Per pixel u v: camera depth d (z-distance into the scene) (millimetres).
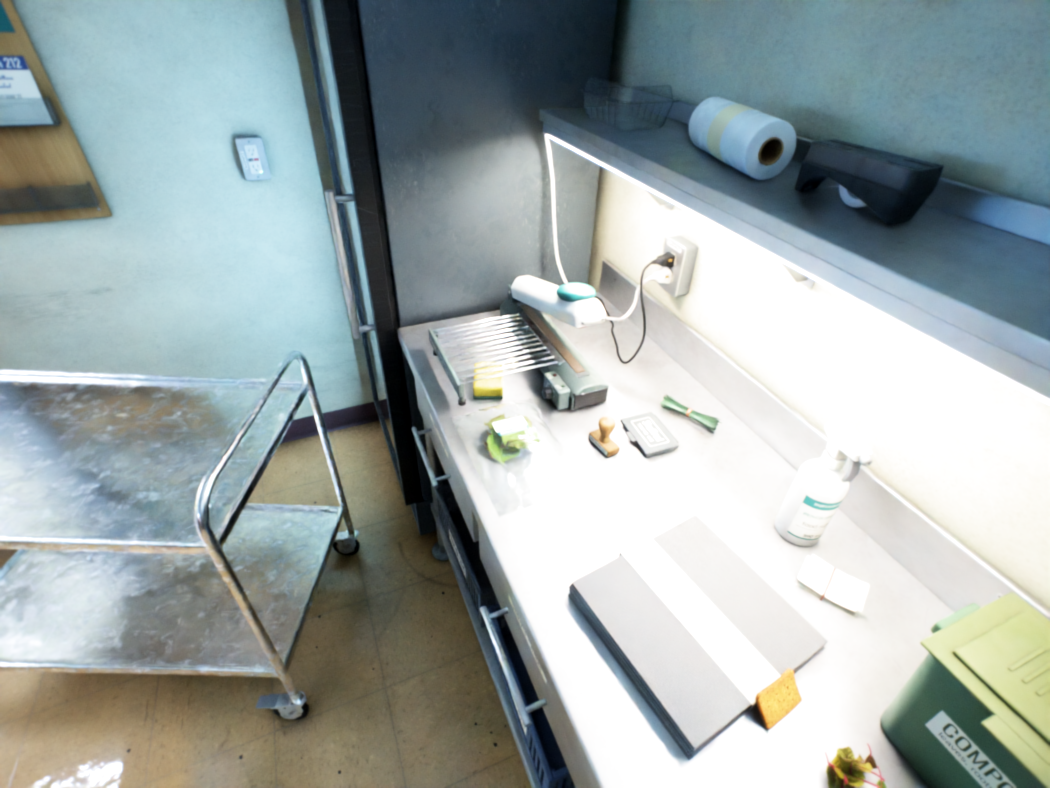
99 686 1518
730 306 1109
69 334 1771
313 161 1767
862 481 890
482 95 1165
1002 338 462
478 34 1094
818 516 828
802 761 631
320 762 1386
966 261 563
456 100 1150
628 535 886
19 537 1004
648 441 1047
